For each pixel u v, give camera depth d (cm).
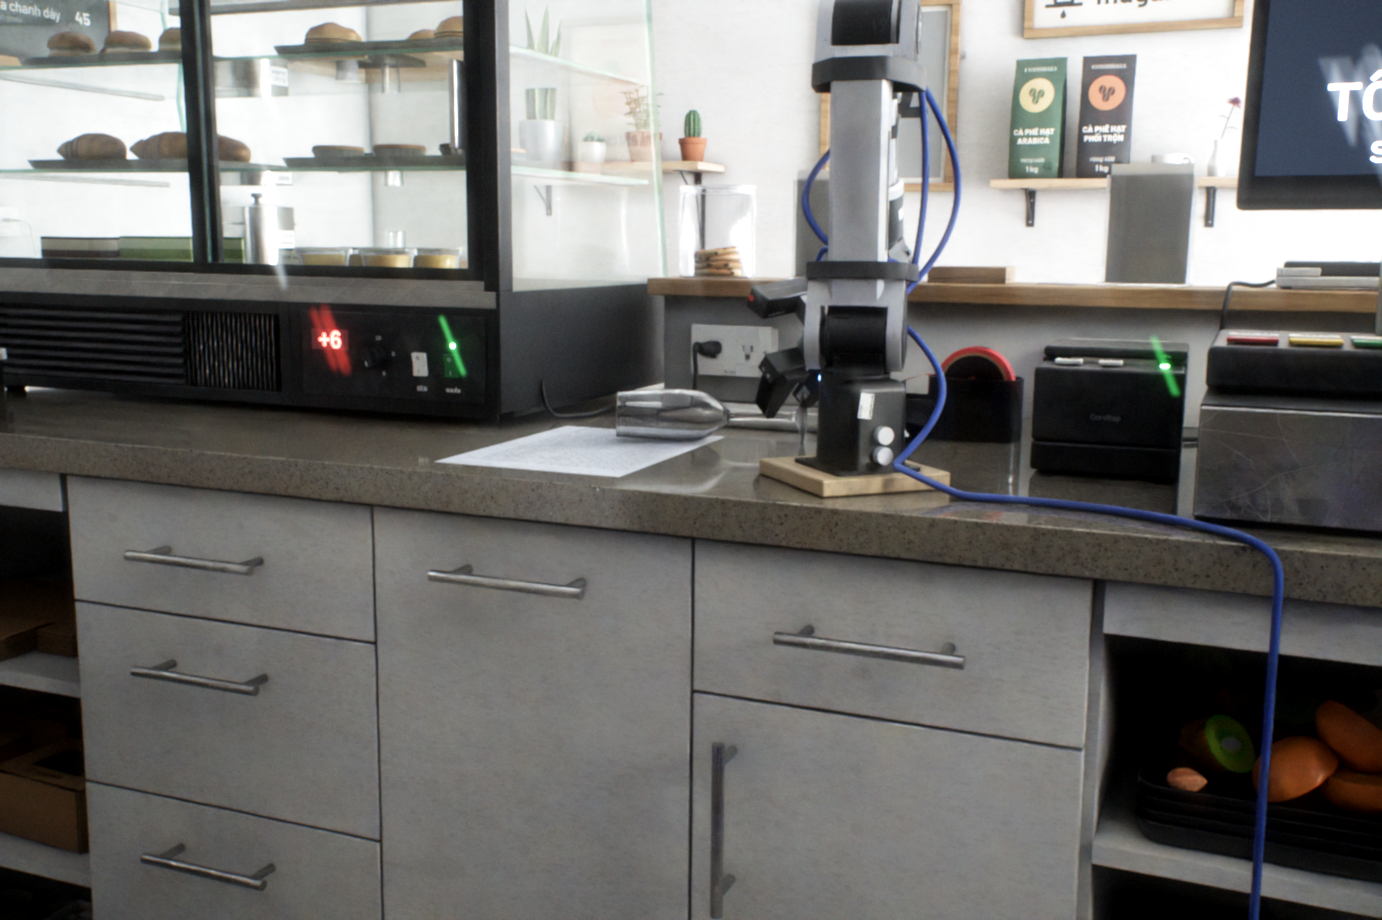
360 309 166.7
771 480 129.4
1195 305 163.2
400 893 144.2
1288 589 103.4
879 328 123.8
